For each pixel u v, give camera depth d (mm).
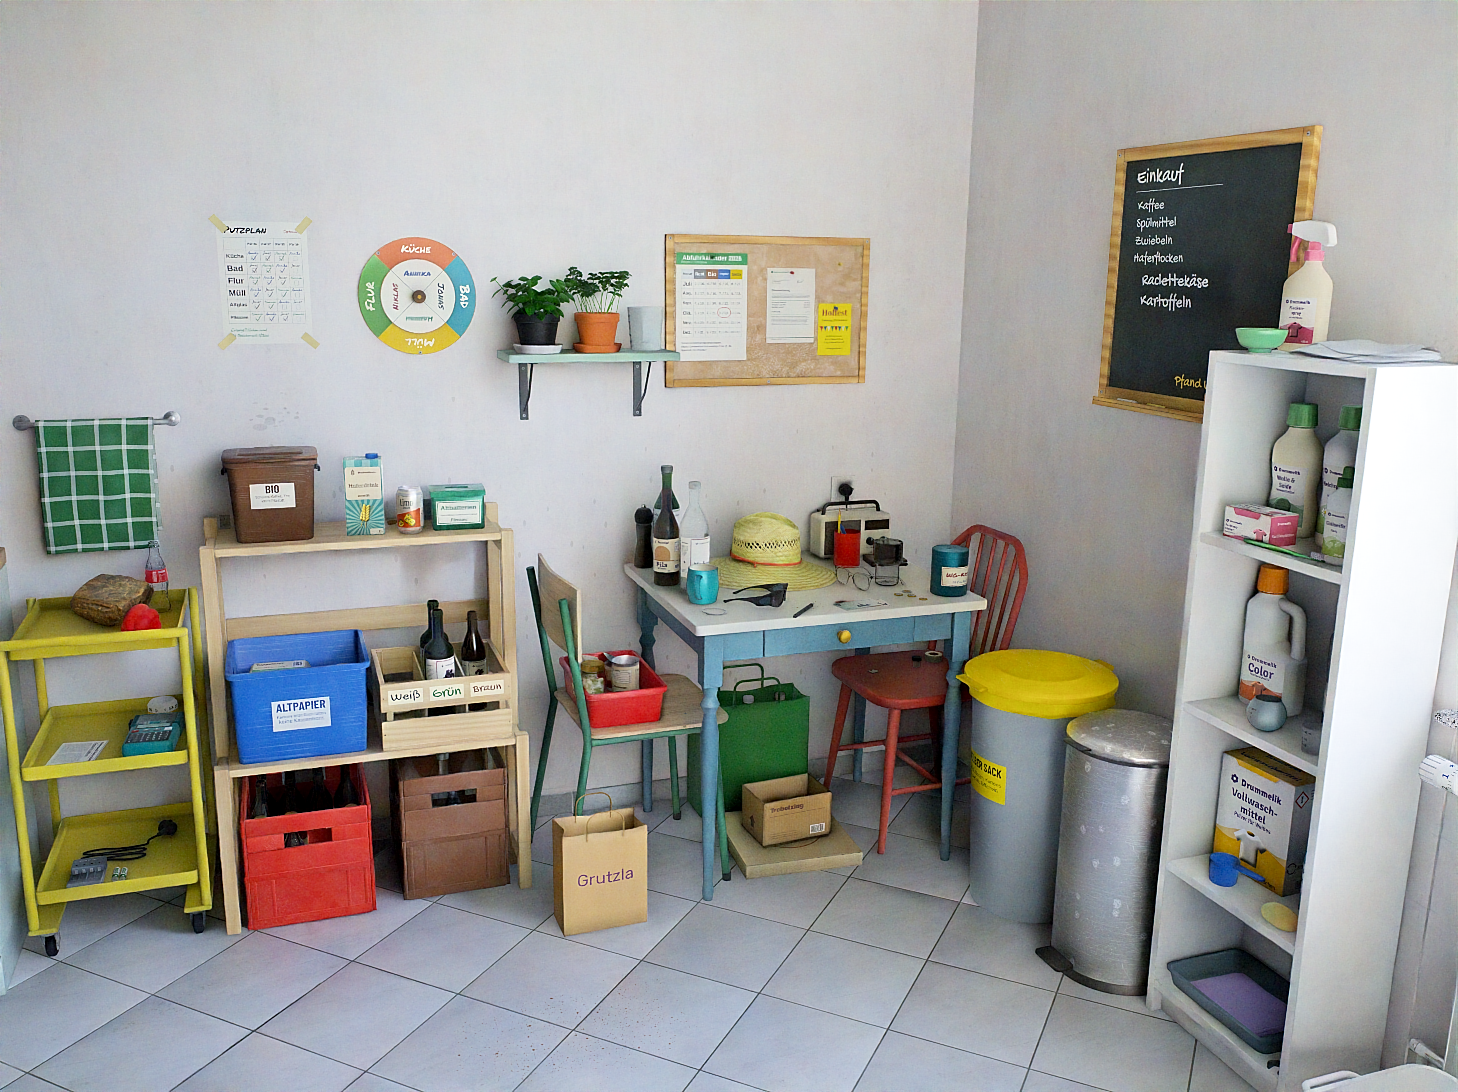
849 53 3466
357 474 3051
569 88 3230
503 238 3254
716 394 3547
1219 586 2532
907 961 2904
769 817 3351
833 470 3724
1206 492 2469
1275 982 2647
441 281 3211
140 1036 2589
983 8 3544
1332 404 2439
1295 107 2501
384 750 3020
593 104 3259
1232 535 2432
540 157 3242
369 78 3063
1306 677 2546
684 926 3044
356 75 3052
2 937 2727
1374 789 2266
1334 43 2400
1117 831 2703
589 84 3245
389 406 3246
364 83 3062
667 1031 2629
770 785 3493
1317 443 2401
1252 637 2519
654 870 3322
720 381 3526
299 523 3006
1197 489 2479
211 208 3005
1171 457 2915
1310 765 2252
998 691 2948
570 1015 2680
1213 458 2457
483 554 3415
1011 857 3045
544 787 3624
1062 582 3358
